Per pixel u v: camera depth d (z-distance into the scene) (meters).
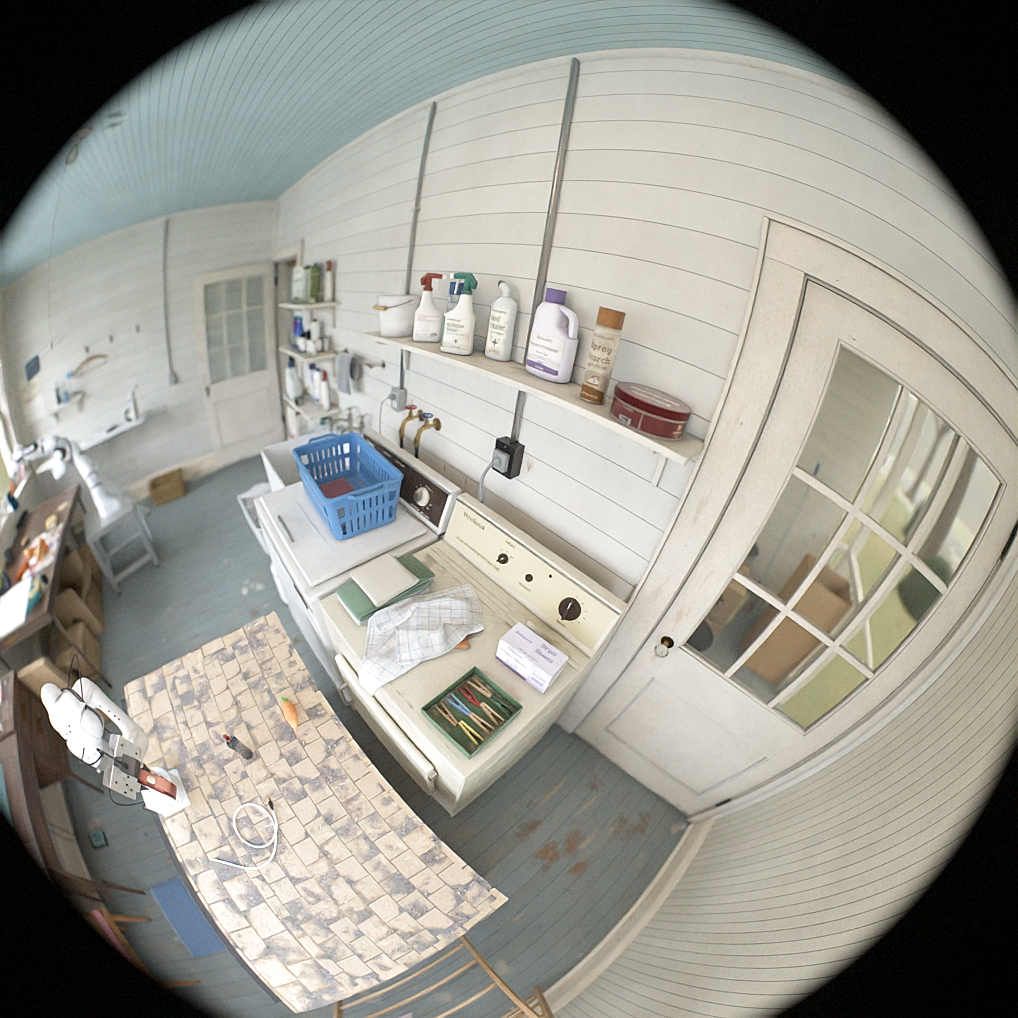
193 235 1.690
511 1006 0.433
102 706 0.433
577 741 1.622
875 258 0.278
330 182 1.437
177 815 0.500
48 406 1.270
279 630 1.141
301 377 2.560
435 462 1.644
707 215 0.528
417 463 1.443
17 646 0.635
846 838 0.308
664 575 0.994
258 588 2.093
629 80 0.379
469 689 0.893
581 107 0.523
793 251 0.422
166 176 0.705
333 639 1.126
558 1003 0.396
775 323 0.538
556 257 0.860
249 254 2.237
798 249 0.410
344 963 0.321
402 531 1.330
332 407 2.209
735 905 0.451
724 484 0.777
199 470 2.997
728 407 0.703
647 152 0.518
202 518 2.514
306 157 1.228
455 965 0.628
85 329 1.312
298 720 0.897
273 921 0.365
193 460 2.901
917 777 0.212
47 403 1.248
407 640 0.969
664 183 0.547
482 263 1.040
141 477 2.476
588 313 0.878
